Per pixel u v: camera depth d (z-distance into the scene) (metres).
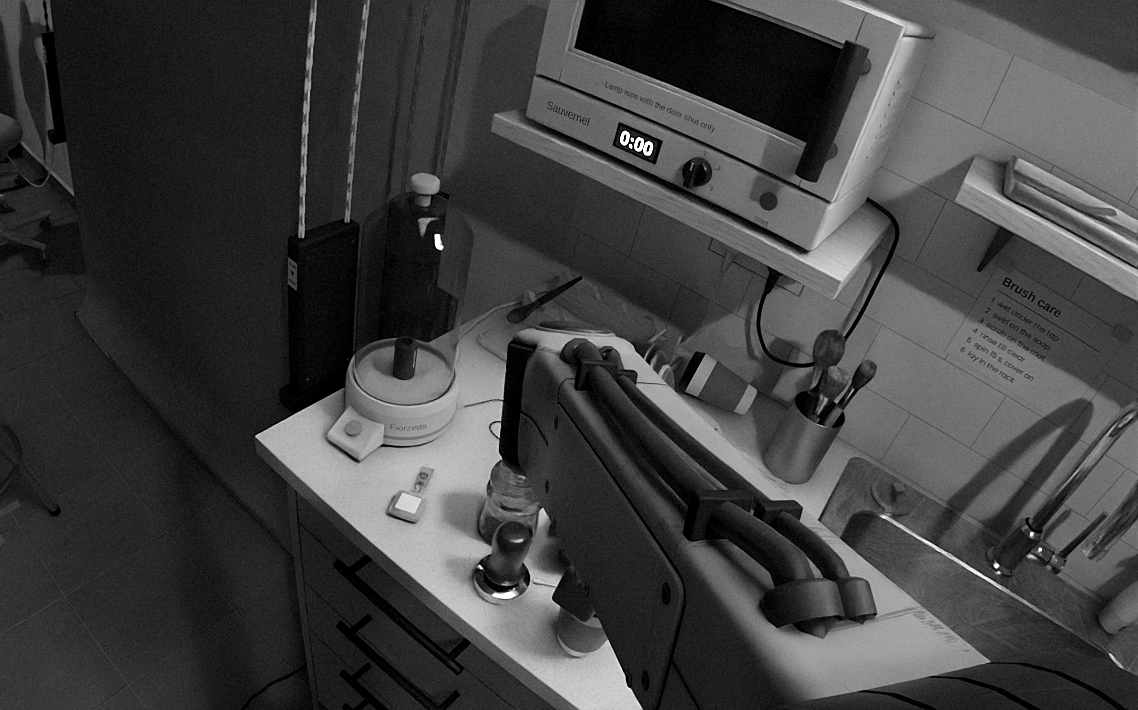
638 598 0.141
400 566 0.687
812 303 0.974
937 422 0.928
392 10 1.207
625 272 1.140
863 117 0.583
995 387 0.859
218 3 1.094
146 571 1.485
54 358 1.936
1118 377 0.754
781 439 0.910
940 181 0.805
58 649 1.266
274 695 1.346
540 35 1.058
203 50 1.173
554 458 0.211
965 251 0.820
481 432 0.872
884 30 0.541
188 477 1.740
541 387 0.234
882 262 0.891
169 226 1.518
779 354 1.037
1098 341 0.754
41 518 1.499
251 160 1.205
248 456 1.708
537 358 0.242
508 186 1.218
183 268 1.551
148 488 1.673
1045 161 0.720
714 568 0.117
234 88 1.156
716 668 0.108
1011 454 0.877
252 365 1.512
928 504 0.946
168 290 1.657
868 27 0.547
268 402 1.533
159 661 1.324
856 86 0.575
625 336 1.081
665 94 0.686
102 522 1.549
